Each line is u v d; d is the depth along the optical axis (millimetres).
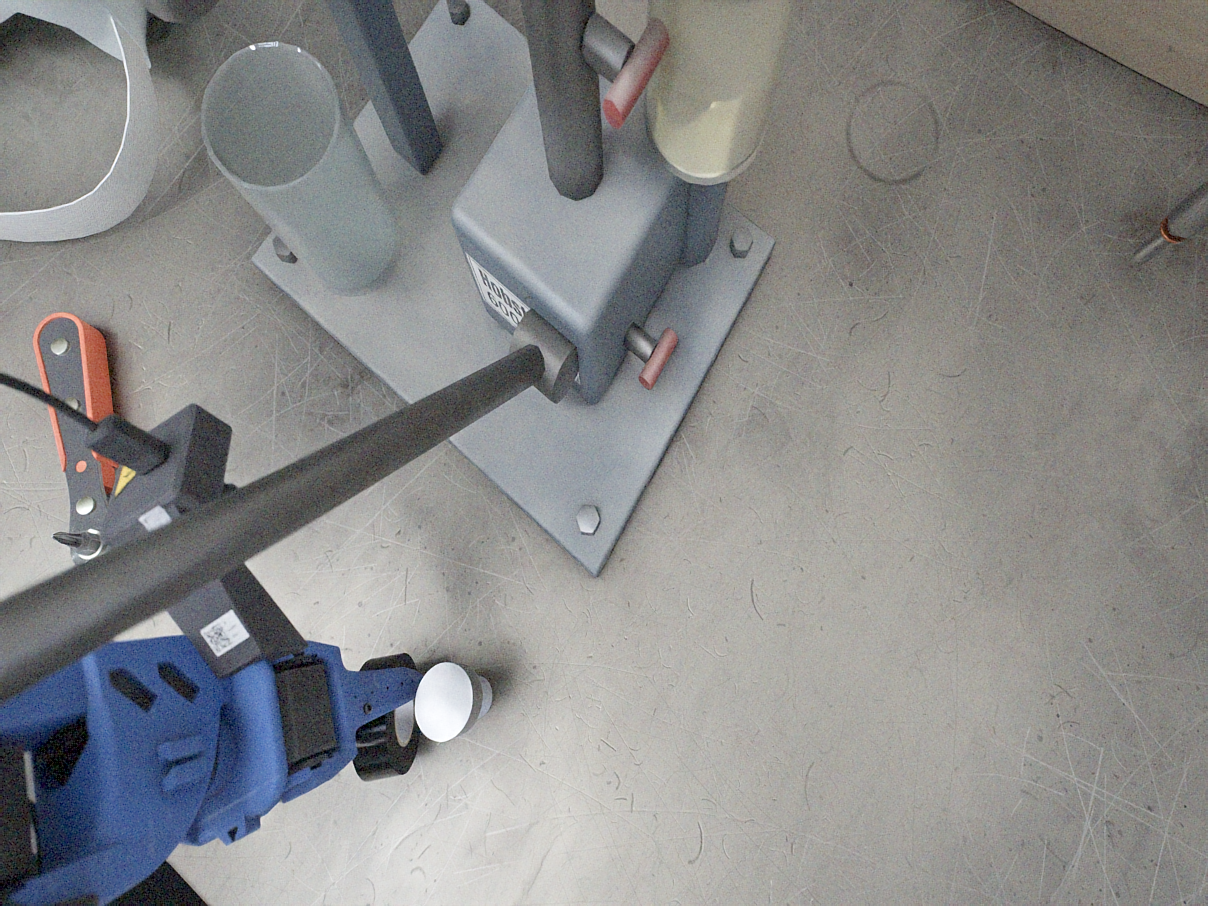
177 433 222
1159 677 351
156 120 405
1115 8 416
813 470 377
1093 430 381
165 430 227
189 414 225
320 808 339
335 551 368
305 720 241
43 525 373
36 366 394
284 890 331
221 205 418
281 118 432
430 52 427
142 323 400
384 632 358
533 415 371
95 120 430
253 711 231
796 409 386
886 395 387
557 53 235
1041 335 394
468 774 341
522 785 340
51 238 408
